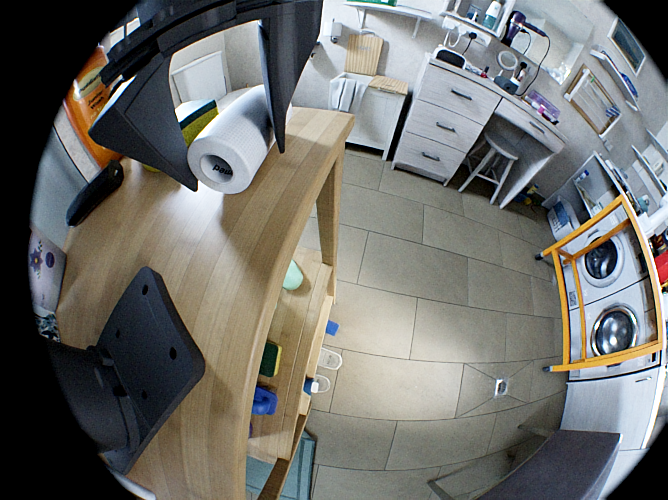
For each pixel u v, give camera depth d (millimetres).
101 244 58
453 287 991
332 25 620
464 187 1295
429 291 959
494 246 1175
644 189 476
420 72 824
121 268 61
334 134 140
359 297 890
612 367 434
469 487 445
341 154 187
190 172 77
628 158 576
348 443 579
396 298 916
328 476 471
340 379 715
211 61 586
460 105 774
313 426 595
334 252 375
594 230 897
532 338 923
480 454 569
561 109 734
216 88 794
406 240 1068
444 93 740
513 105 659
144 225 78
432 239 1101
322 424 607
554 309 1050
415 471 524
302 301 384
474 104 742
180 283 72
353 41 772
